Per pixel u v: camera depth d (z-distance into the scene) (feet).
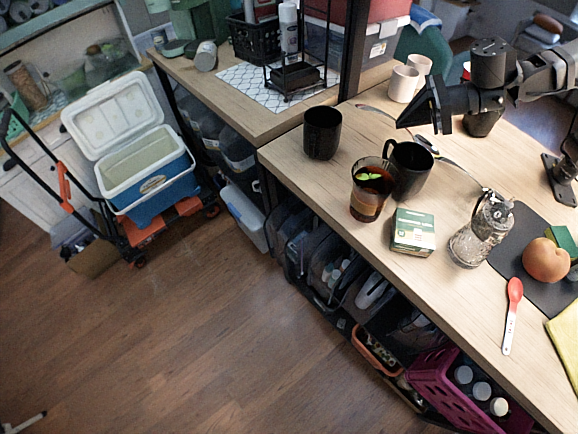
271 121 2.218
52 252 4.752
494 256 1.465
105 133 3.644
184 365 3.670
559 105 8.026
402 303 2.737
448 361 1.639
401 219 1.508
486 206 1.198
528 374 1.072
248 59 2.857
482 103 1.244
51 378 3.344
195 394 3.433
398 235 1.450
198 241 4.909
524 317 1.247
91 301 4.188
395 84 2.255
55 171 3.653
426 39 4.569
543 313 1.242
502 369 1.107
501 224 1.126
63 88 3.314
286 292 4.354
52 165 3.556
